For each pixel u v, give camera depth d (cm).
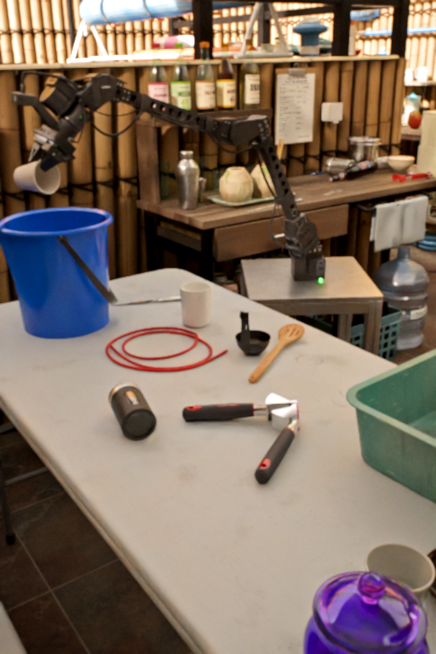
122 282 195.2
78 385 133.6
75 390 131.6
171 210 236.0
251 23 282.3
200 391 130.1
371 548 79.2
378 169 310.0
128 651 161.2
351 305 188.8
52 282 149.9
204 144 268.2
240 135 171.7
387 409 110.8
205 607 78.8
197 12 249.9
